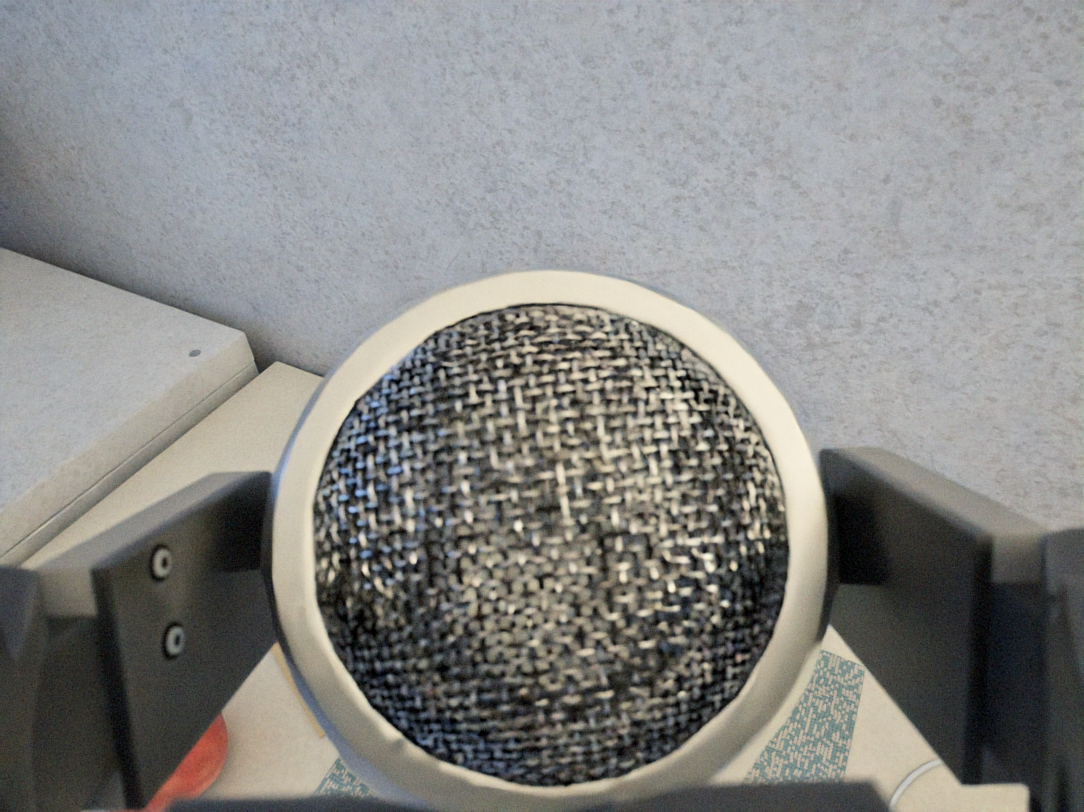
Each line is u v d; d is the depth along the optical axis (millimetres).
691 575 71
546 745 71
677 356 82
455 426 141
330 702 78
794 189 395
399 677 72
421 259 559
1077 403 393
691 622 71
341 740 78
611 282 90
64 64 619
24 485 554
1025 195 346
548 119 438
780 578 80
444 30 435
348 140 522
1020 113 327
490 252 523
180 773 392
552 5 396
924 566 68
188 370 651
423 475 73
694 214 431
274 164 572
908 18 326
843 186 382
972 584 60
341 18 464
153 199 676
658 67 390
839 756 431
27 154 730
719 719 77
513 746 71
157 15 536
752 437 81
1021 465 429
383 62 469
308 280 640
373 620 73
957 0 314
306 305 663
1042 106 322
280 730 452
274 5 482
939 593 65
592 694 70
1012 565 60
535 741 71
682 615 155
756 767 426
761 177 399
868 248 395
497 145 466
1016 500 445
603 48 397
